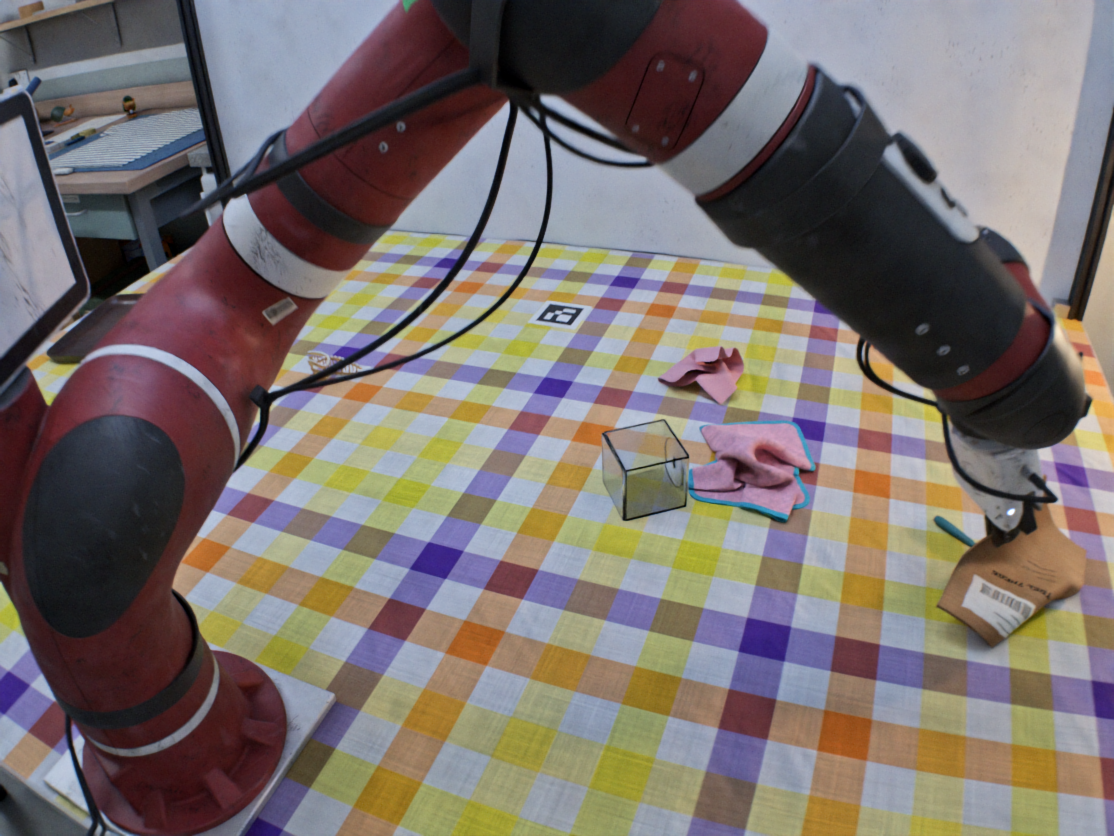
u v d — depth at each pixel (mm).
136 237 1888
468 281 1439
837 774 602
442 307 1357
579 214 1504
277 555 869
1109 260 1203
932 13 1058
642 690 695
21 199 434
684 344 1201
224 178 1746
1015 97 1073
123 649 470
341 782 628
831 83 332
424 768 639
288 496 956
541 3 294
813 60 1177
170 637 523
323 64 1512
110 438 423
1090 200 1109
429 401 1114
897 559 800
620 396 1094
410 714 686
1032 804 545
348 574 839
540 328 1271
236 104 1647
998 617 678
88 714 501
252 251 526
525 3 296
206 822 571
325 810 605
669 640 740
